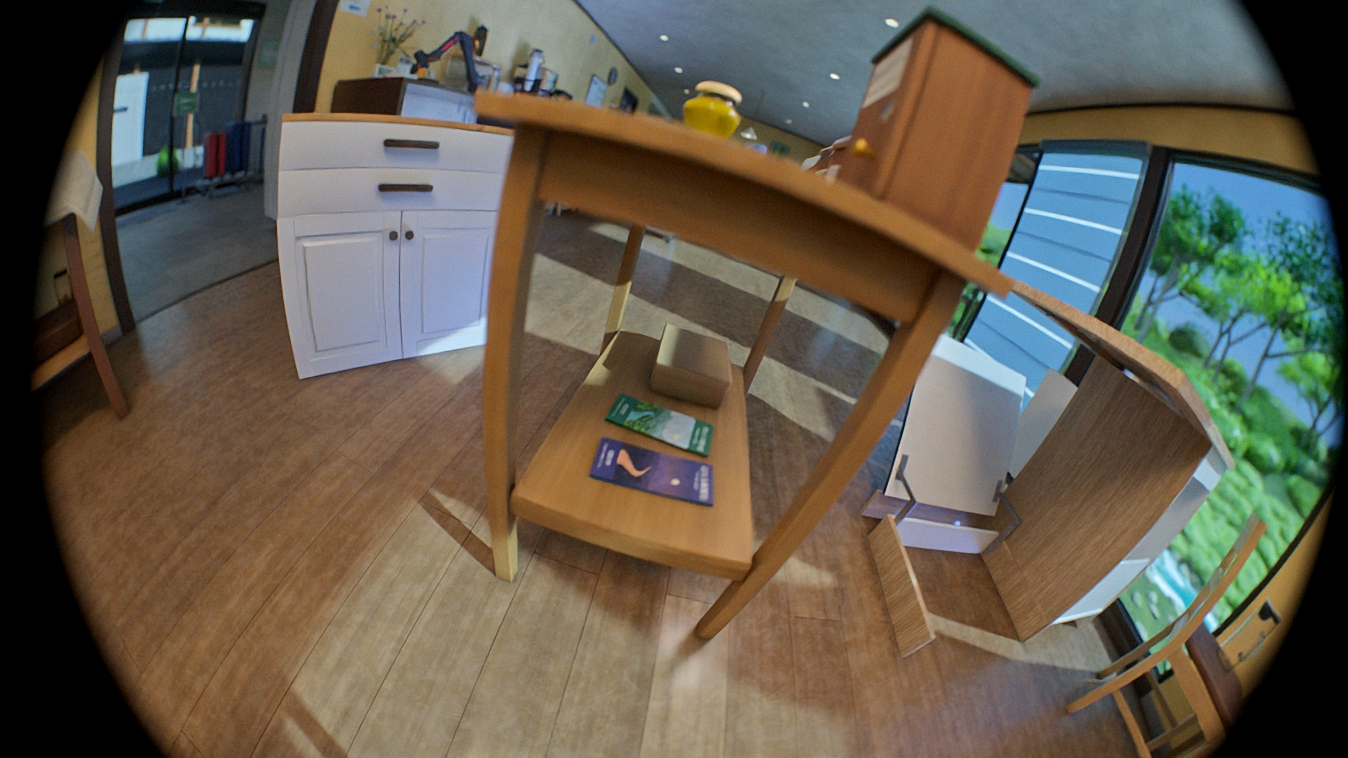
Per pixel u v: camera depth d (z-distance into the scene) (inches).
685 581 29.97
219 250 42.01
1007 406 43.35
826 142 267.12
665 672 21.98
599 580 27.61
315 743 7.16
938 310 12.51
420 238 36.94
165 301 23.45
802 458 51.77
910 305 12.89
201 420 18.18
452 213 38.38
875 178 10.86
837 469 16.16
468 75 67.20
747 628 27.01
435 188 35.11
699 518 22.54
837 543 38.57
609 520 20.35
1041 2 30.53
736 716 19.70
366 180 28.26
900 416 75.53
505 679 17.77
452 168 35.38
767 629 27.26
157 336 18.93
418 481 28.73
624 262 38.93
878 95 12.09
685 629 25.73
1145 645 15.29
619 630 24.16
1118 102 37.57
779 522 19.59
